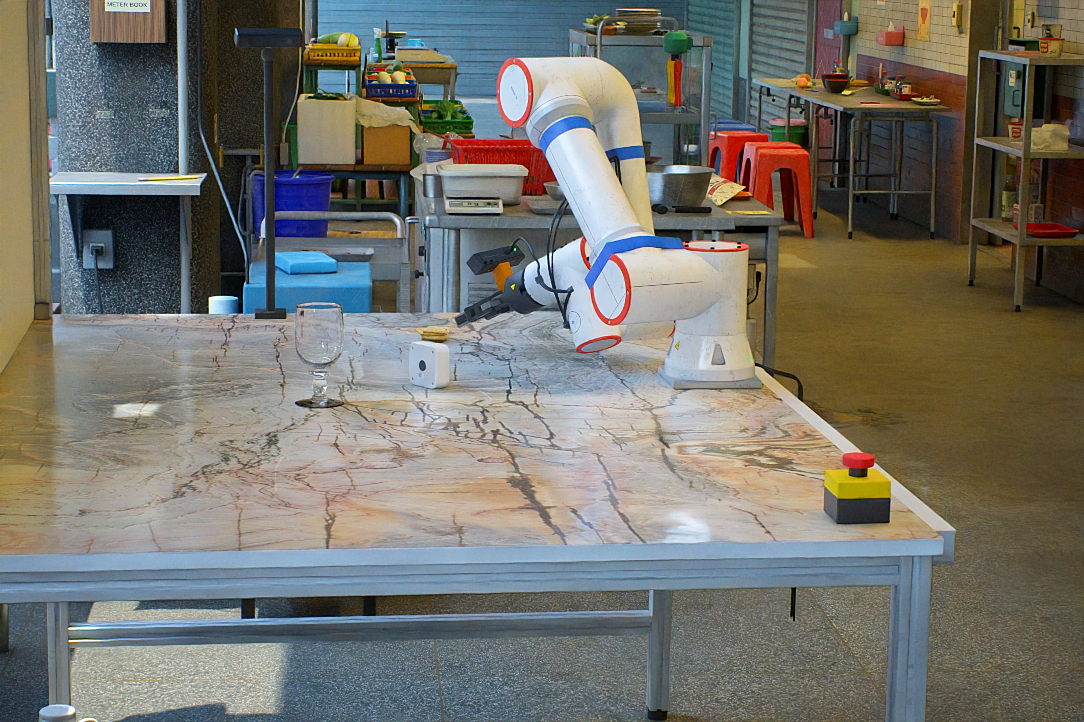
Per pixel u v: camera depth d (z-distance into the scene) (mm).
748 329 7522
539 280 3859
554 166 3744
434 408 3473
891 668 2801
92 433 3258
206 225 5303
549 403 3525
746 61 18925
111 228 5260
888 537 2742
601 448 3210
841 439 3309
